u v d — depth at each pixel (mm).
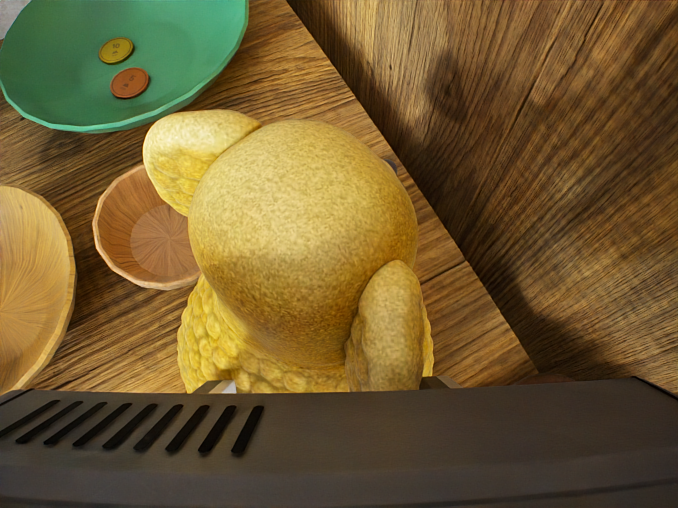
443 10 170
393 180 84
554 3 122
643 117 113
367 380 78
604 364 177
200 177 93
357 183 77
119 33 251
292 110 236
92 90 236
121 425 50
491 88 167
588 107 129
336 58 294
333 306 78
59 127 196
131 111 224
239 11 226
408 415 54
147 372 188
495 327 196
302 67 247
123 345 192
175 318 197
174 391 186
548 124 148
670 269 127
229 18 234
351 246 76
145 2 252
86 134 232
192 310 131
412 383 77
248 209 75
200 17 246
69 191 219
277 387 118
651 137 114
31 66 226
